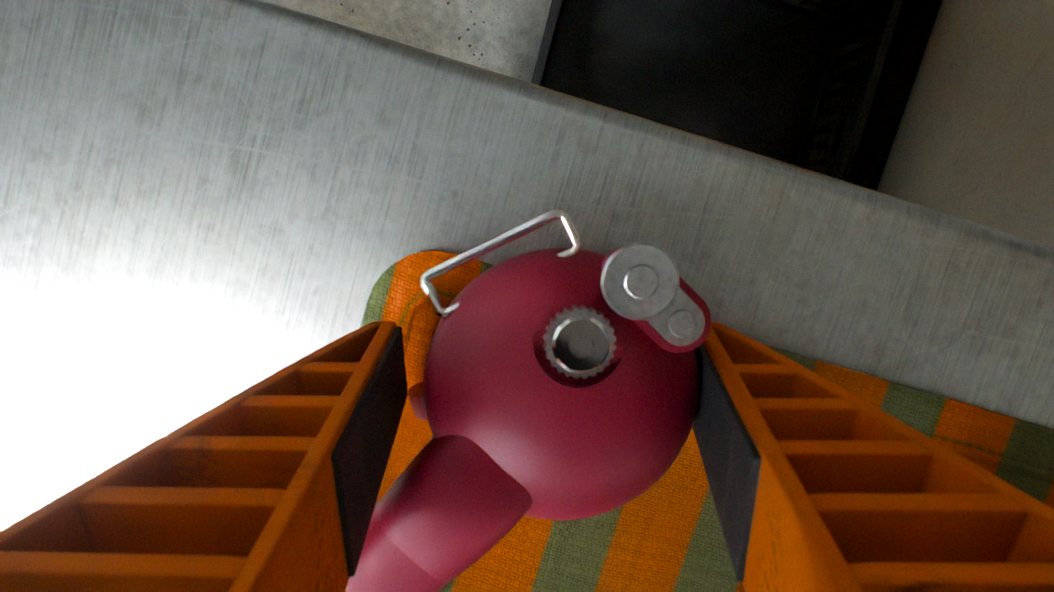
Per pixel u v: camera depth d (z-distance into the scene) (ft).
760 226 0.499
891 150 3.103
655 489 0.512
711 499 0.514
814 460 0.306
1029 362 0.518
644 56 3.284
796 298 0.507
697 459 0.510
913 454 0.304
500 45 3.322
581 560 0.517
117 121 0.477
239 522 0.277
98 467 0.508
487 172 0.489
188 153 0.481
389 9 3.287
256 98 0.478
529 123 0.486
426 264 0.486
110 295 0.492
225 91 0.477
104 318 0.494
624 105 3.310
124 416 0.504
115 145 0.479
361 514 0.349
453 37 3.311
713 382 0.381
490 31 3.313
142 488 0.282
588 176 0.491
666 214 0.496
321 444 0.312
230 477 0.317
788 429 0.346
